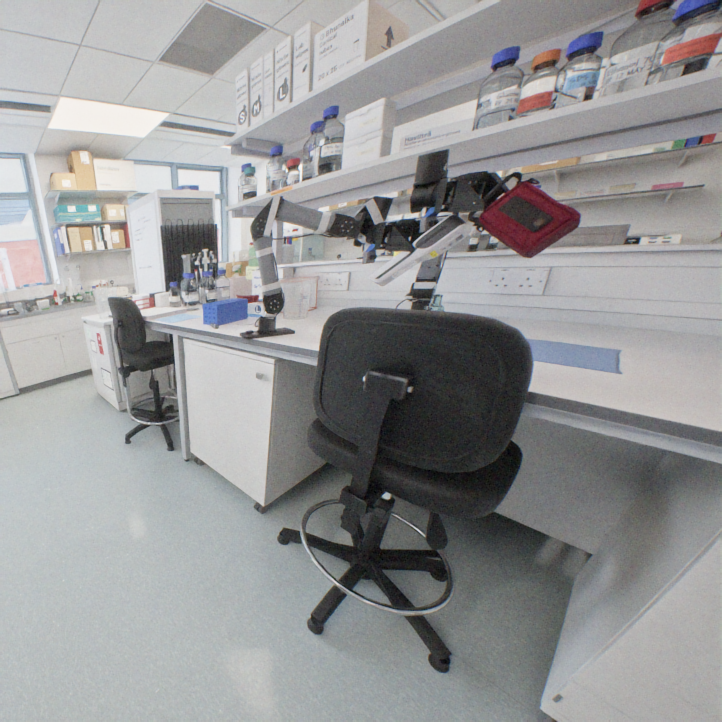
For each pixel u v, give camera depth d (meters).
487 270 0.921
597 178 1.994
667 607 0.400
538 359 0.582
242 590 1.046
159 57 1.964
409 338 0.533
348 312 0.618
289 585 1.039
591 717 0.504
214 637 0.916
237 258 4.812
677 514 0.468
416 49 0.738
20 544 1.353
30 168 3.511
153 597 1.061
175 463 1.800
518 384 0.448
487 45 0.717
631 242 1.741
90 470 1.833
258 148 1.326
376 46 0.829
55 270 3.820
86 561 1.234
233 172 4.872
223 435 1.409
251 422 1.209
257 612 0.969
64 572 1.195
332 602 0.889
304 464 1.377
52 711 0.780
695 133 0.544
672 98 0.462
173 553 1.224
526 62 0.726
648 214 1.837
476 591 0.914
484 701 0.668
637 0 0.562
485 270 0.925
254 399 1.156
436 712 0.670
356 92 0.958
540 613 0.816
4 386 3.153
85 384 3.342
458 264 0.981
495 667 0.726
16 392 3.247
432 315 0.487
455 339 0.478
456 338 0.477
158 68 2.083
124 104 2.522
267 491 1.270
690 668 0.387
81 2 1.449
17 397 3.208
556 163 2.004
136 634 0.951
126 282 4.227
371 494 0.698
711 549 0.354
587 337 0.666
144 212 2.317
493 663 0.735
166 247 2.262
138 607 1.033
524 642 0.761
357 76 0.862
